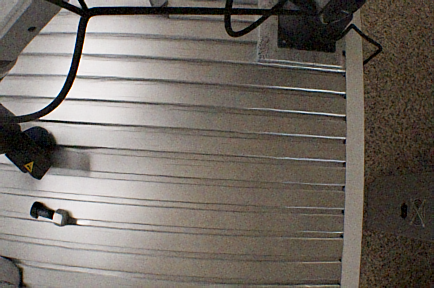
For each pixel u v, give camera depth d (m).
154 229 0.514
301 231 0.513
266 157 0.524
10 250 0.486
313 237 0.521
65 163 0.506
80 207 0.500
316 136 0.532
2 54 0.236
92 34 0.538
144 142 0.516
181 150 0.518
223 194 0.514
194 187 0.513
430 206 0.933
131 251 0.508
